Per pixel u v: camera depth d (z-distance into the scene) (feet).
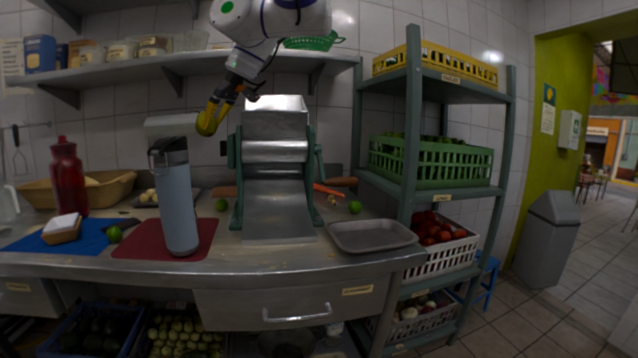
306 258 1.676
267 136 2.220
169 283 1.321
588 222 8.790
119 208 2.262
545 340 3.052
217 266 1.473
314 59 2.546
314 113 3.557
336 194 3.167
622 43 6.076
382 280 1.725
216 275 1.389
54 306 1.136
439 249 2.905
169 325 2.680
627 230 7.353
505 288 4.941
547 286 4.533
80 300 2.835
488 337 3.517
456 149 2.592
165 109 2.985
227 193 2.962
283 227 2.006
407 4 3.411
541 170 5.494
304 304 1.611
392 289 1.920
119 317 2.723
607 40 4.709
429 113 4.018
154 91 2.865
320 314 1.523
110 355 2.015
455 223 3.682
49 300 1.104
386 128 3.887
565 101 5.252
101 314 2.626
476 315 4.210
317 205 2.823
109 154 2.866
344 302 1.692
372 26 3.399
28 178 2.457
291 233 1.934
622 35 4.180
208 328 1.485
